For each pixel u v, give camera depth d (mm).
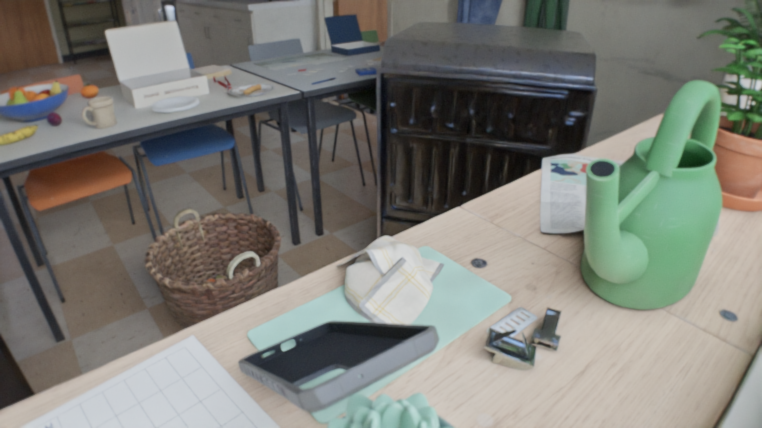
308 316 423
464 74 1568
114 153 3311
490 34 1773
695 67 1937
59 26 6351
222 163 2638
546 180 675
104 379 356
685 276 415
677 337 396
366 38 2941
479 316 423
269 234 1827
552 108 1541
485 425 325
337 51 2605
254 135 2575
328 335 391
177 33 1963
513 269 488
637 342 392
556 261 500
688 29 1905
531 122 1593
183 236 1824
